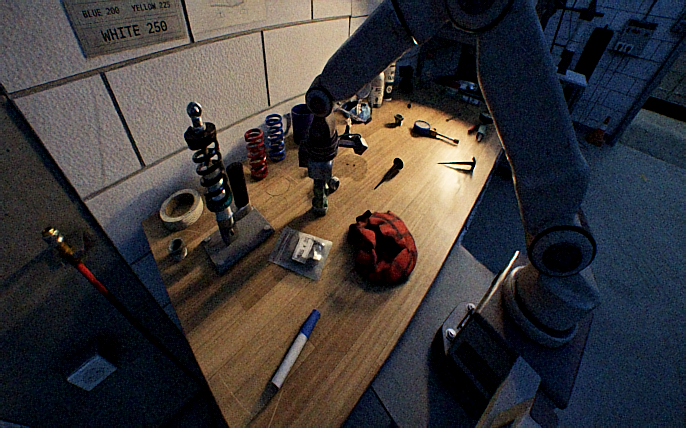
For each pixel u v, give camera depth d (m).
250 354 0.373
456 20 0.220
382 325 0.410
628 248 1.693
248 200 0.496
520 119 0.237
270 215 0.582
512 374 0.304
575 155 0.224
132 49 0.422
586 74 2.819
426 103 1.081
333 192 0.640
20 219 0.387
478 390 0.420
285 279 0.469
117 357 0.663
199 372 1.010
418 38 0.253
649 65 2.466
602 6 2.579
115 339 0.637
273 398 0.332
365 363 0.368
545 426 0.194
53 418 0.569
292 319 0.416
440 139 0.854
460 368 0.447
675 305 1.347
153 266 0.647
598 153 2.796
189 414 1.007
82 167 0.433
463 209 0.608
